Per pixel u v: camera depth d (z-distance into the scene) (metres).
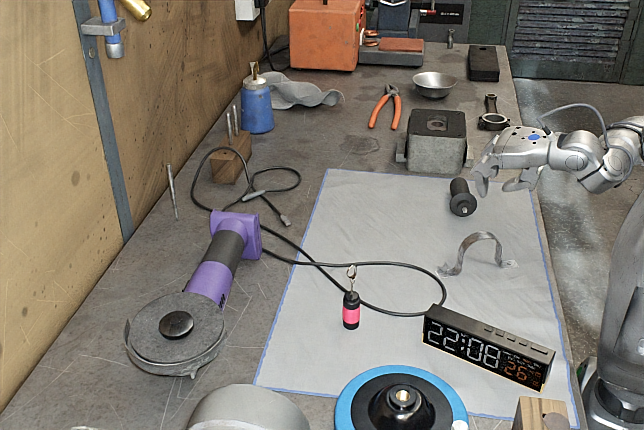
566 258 2.520
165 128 1.206
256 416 0.488
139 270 1.007
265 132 1.422
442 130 1.274
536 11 3.921
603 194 2.929
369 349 0.857
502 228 1.098
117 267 1.013
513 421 0.758
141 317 0.795
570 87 4.027
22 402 0.786
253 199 1.185
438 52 1.877
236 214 0.983
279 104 1.550
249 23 1.698
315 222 1.118
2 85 0.731
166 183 1.234
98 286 0.974
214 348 0.754
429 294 0.952
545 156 0.983
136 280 0.986
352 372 0.822
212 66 1.437
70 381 0.814
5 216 0.758
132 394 0.795
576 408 0.774
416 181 1.237
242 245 0.964
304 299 0.944
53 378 0.818
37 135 0.806
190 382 0.811
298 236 1.084
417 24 2.140
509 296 0.947
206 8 1.366
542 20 3.959
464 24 3.813
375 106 1.546
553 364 0.822
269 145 1.372
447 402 0.720
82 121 0.910
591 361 1.104
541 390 0.786
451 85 1.591
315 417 0.764
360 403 0.720
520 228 1.098
